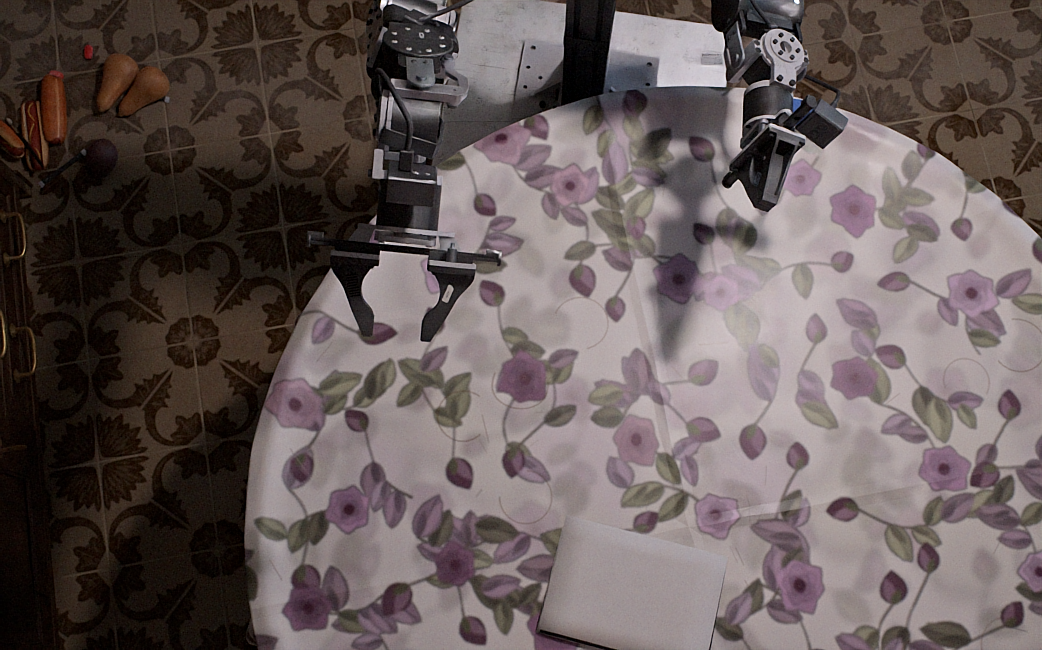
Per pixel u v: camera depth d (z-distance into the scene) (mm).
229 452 2336
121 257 2425
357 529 1560
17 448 2065
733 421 1598
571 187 1672
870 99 2521
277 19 2550
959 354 1622
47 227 2438
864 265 1650
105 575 2279
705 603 1537
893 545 1562
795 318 1632
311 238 1117
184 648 2250
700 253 1652
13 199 2344
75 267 2419
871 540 1563
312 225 2445
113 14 2549
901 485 1580
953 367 1618
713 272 1646
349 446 1585
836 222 1664
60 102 2471
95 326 2391
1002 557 1560
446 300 1129
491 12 2039
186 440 2340
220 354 2381
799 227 1662
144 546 2292
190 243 2433
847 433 1596
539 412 1598
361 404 1598
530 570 1550
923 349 1623
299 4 2559
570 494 1573
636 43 2028
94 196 2454
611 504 1571
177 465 2329
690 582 1544
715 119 1694
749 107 1389
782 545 1561
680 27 2036
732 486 1578
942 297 1640
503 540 1559
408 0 1266
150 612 2264
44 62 2522
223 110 2501
